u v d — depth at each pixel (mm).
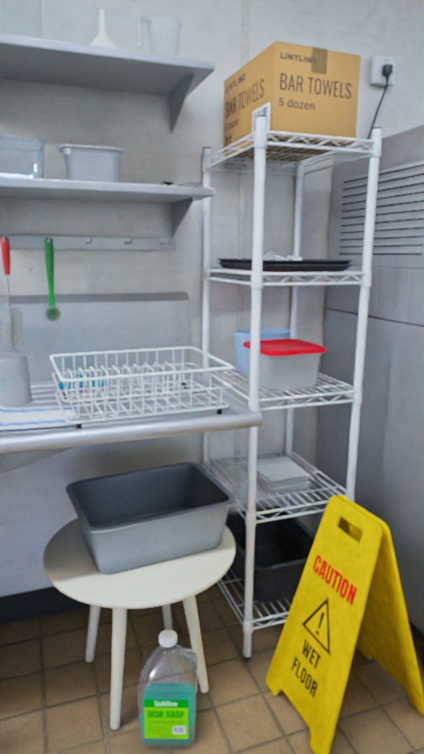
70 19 1512
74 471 1815
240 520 2013
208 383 1585
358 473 1850
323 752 1338
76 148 1418
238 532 2015
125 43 1573
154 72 1425
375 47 1837
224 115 1631
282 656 1541
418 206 1478
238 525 2012
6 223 1574
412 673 1448
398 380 1612
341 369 1905
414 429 1560
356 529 1446
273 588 1709
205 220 1737
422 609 1583
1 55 1311
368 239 1477
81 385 1569
